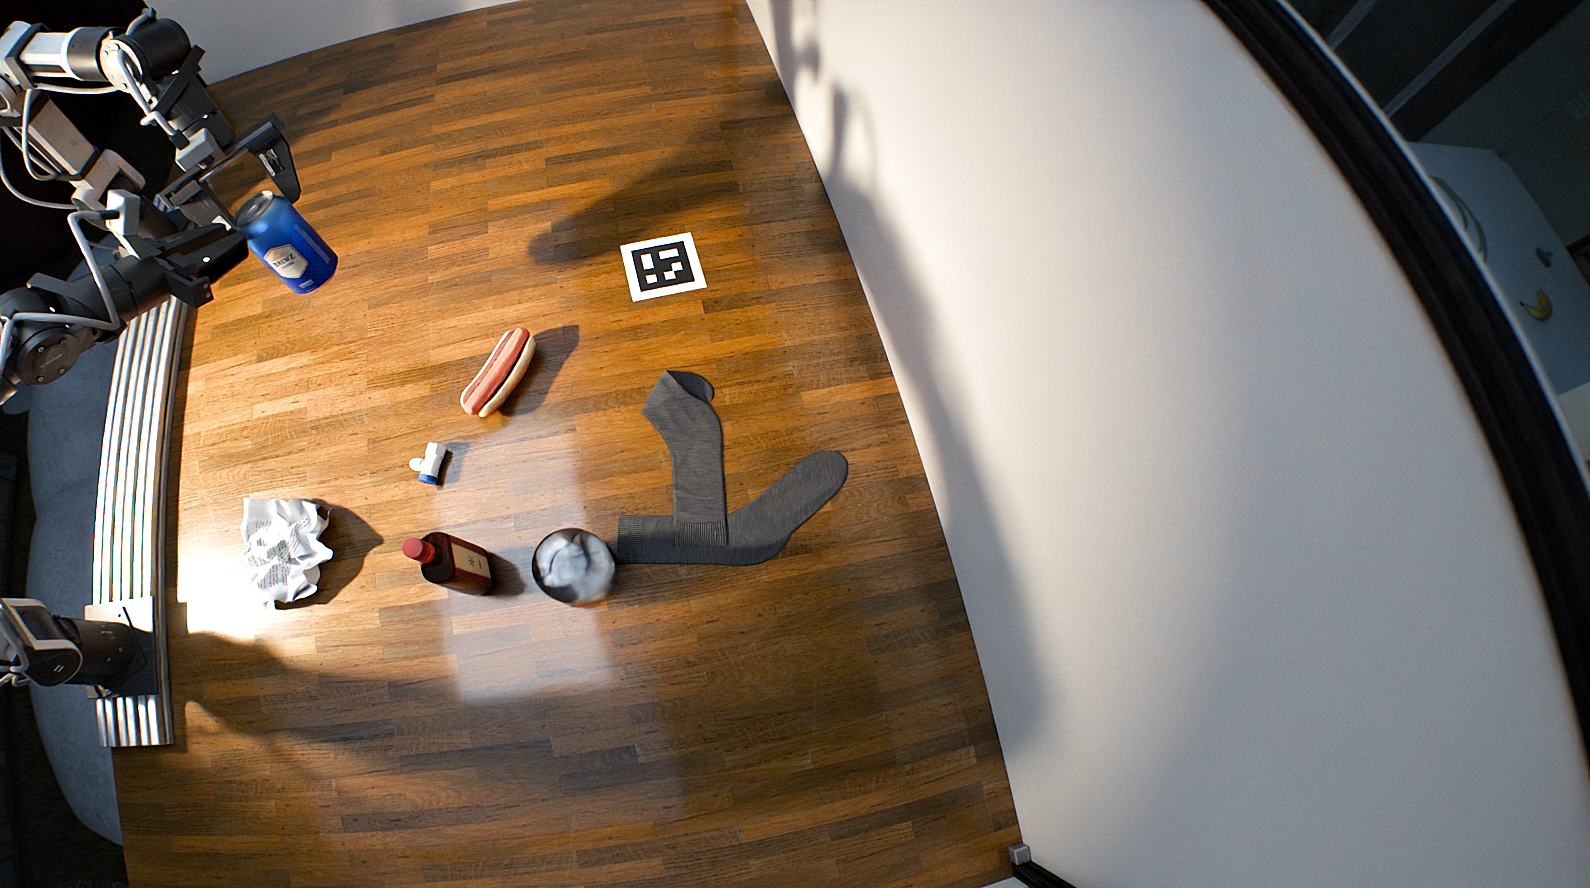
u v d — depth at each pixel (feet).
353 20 3.235
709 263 2.805
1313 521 0.820
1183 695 1.177
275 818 1.971
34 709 4.086
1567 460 0.419
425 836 2.000
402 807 2.030
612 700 2.205
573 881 1.977
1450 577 0.588
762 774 2.134
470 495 2.433
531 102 3.135
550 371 2.614
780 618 2.321
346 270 2.763
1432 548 0.614
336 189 2.930
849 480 2.500
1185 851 1.163
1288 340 0.818
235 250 1.780
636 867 2.006
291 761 2.053
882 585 2.370
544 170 2.970
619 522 2.412
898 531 2.439
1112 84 1.040
